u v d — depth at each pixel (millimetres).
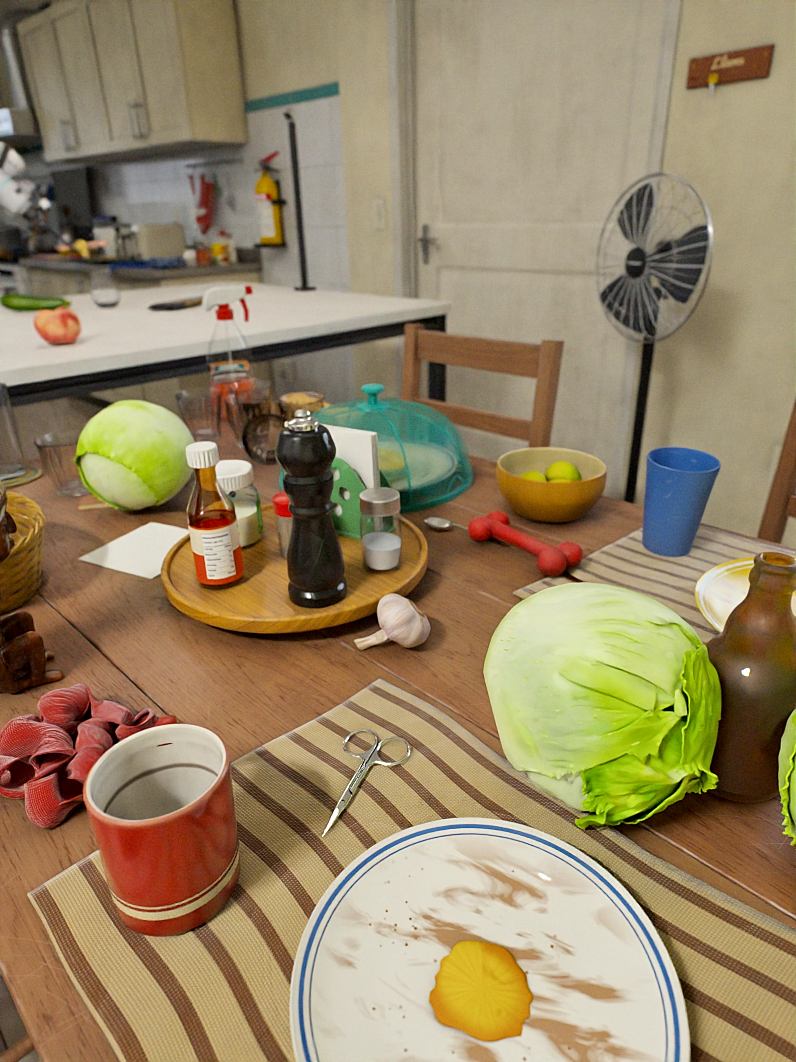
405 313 2023
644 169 2230
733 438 2209
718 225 2052
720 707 440
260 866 448
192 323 1864
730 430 2208
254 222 3618
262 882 437
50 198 5132
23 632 646
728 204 2017
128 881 385
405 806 489
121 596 775
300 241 2499
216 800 391
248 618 658
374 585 719
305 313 1995
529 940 392
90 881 441
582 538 878
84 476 963
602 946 385
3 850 469
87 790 387
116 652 675
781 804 486
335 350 3472
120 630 711
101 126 3789
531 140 2477
